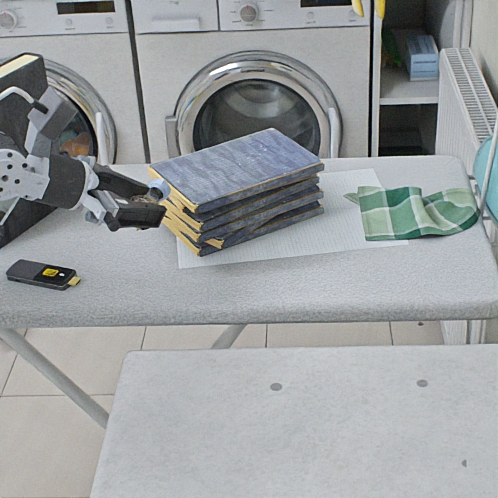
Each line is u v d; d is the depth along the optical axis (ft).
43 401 7.461
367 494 2.847
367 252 3.812
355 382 3.285
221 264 3.796
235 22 7.567
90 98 7.953
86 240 4.011
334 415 3.149
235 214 3.813
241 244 3.914
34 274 3.740
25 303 3.637
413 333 7.939
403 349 3.424
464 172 4.351
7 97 3.806
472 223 3.935
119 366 7.780
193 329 8.156
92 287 3.706
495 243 3.932
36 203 4.120
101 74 7.949
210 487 2.906
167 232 4.031
